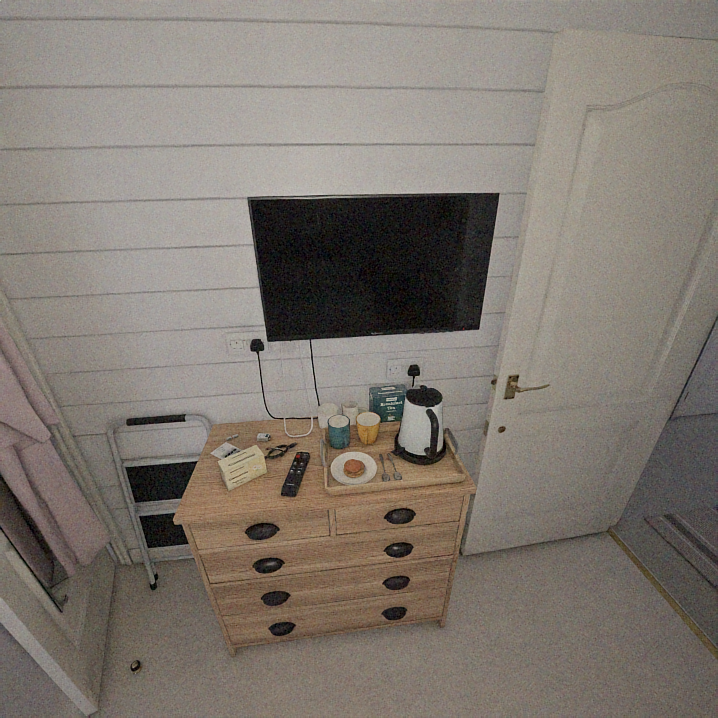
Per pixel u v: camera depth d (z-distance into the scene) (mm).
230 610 1183
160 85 898
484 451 1373
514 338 1158
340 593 1212
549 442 1411
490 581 1566
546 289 1097
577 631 1375
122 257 1070
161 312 1160
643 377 1330
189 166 985
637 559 1638
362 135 1001
